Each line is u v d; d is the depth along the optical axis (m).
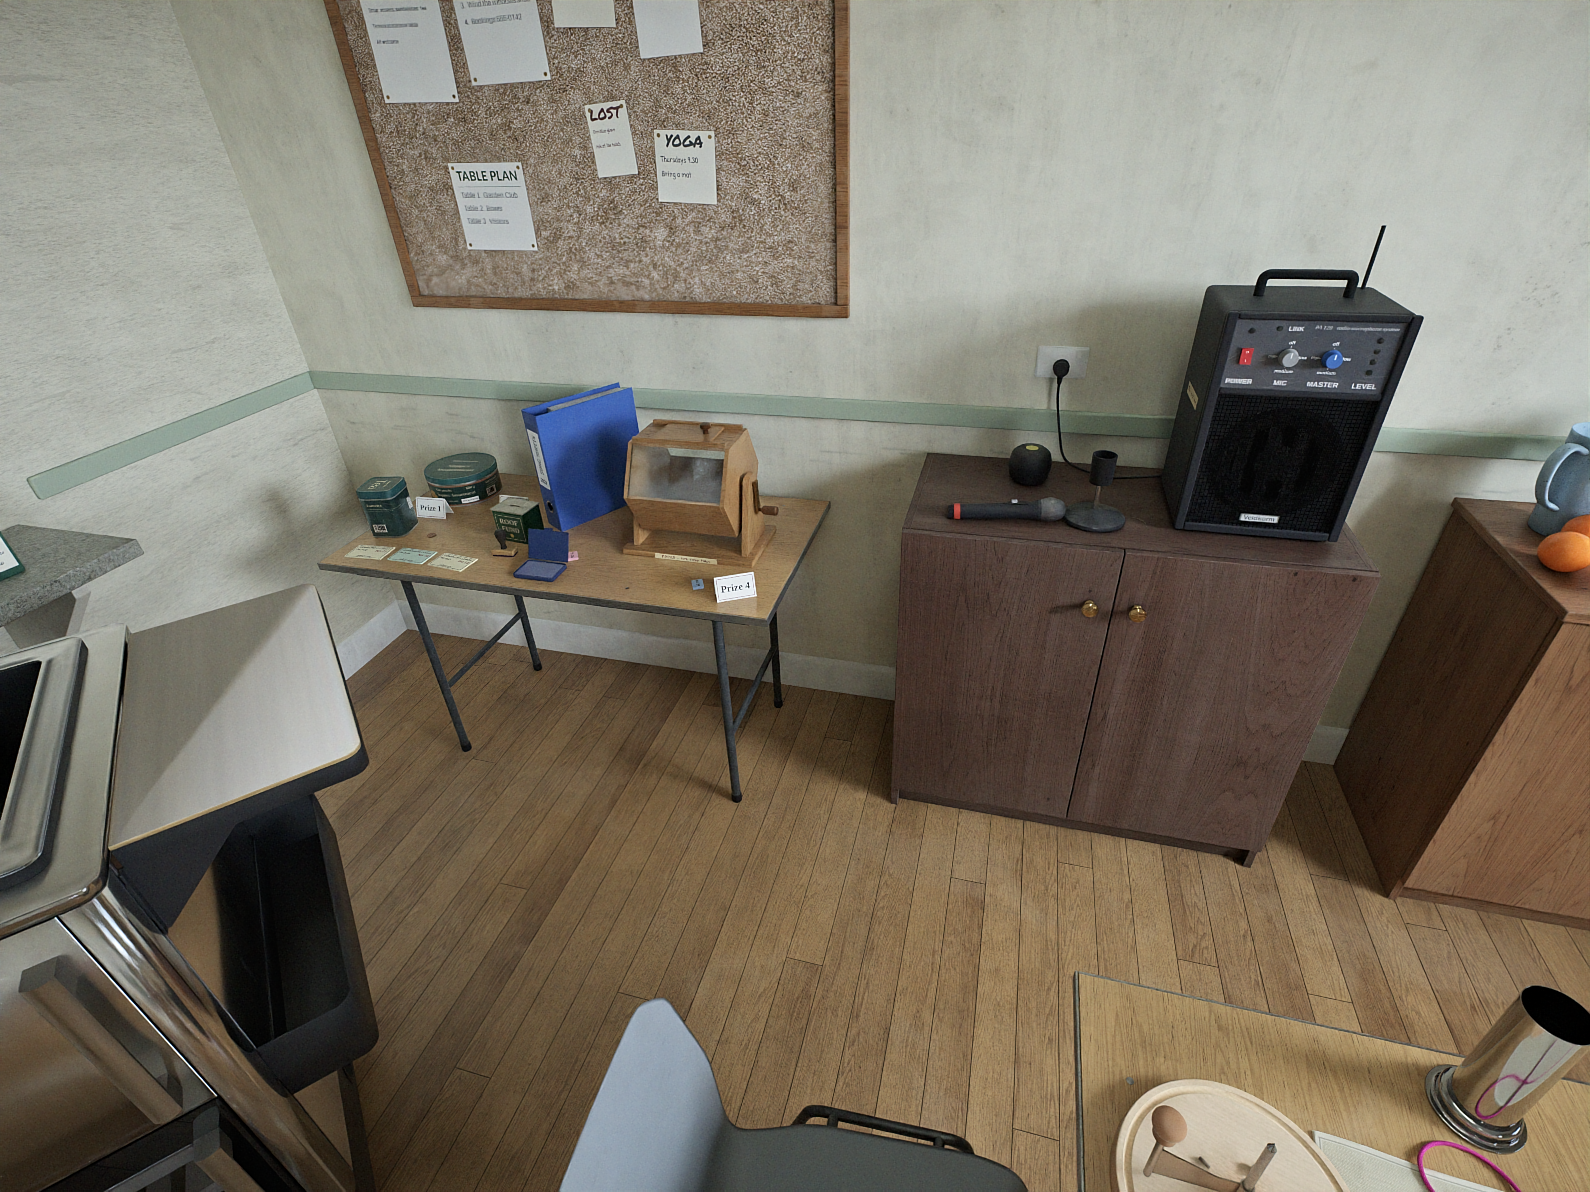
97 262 1.847
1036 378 1.863
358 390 2.403
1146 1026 0.899
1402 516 1.810
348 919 1.279
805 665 2.519
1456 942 1.734
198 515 2.149
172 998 0.884
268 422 2.320
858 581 2.310
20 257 1.705
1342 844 1.966
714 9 1.625
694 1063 0.995
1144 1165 0.765
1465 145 1.438
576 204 1.919
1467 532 1.688
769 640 2.524
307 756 0.931
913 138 1.666
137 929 0.838
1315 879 1.883
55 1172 0.897
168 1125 0.954
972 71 1.576
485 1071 1.577
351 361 2.372
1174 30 1.460
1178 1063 0.864
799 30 1.605
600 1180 0.799
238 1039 0.983
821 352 1.969
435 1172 1.430
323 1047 1.089
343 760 0.931
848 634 2.425
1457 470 1.729
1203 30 1.449
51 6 1.708
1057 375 1.810
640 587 1.804
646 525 1.907
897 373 1.946
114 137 1.852
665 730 2.418
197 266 2.070
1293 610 1.515
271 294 2.282
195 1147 0.979
